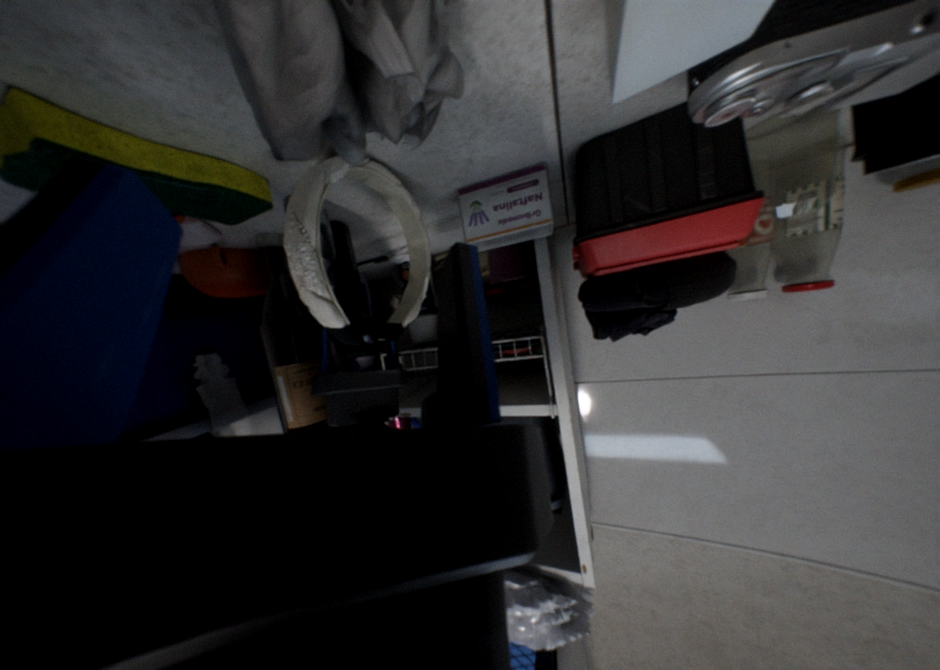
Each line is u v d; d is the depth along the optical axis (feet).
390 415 1.181
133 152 0.607
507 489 0.171
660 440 1.981
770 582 1.915
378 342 1.257
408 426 2.077
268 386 2.018
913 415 1.555
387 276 2.488
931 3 0.442
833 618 1.839
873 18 0.439
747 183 0.767
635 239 0.866
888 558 1.690
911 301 1.490
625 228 0.865
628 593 2.271
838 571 1.787
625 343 1.959
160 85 0.515
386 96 0.355
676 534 2.049
